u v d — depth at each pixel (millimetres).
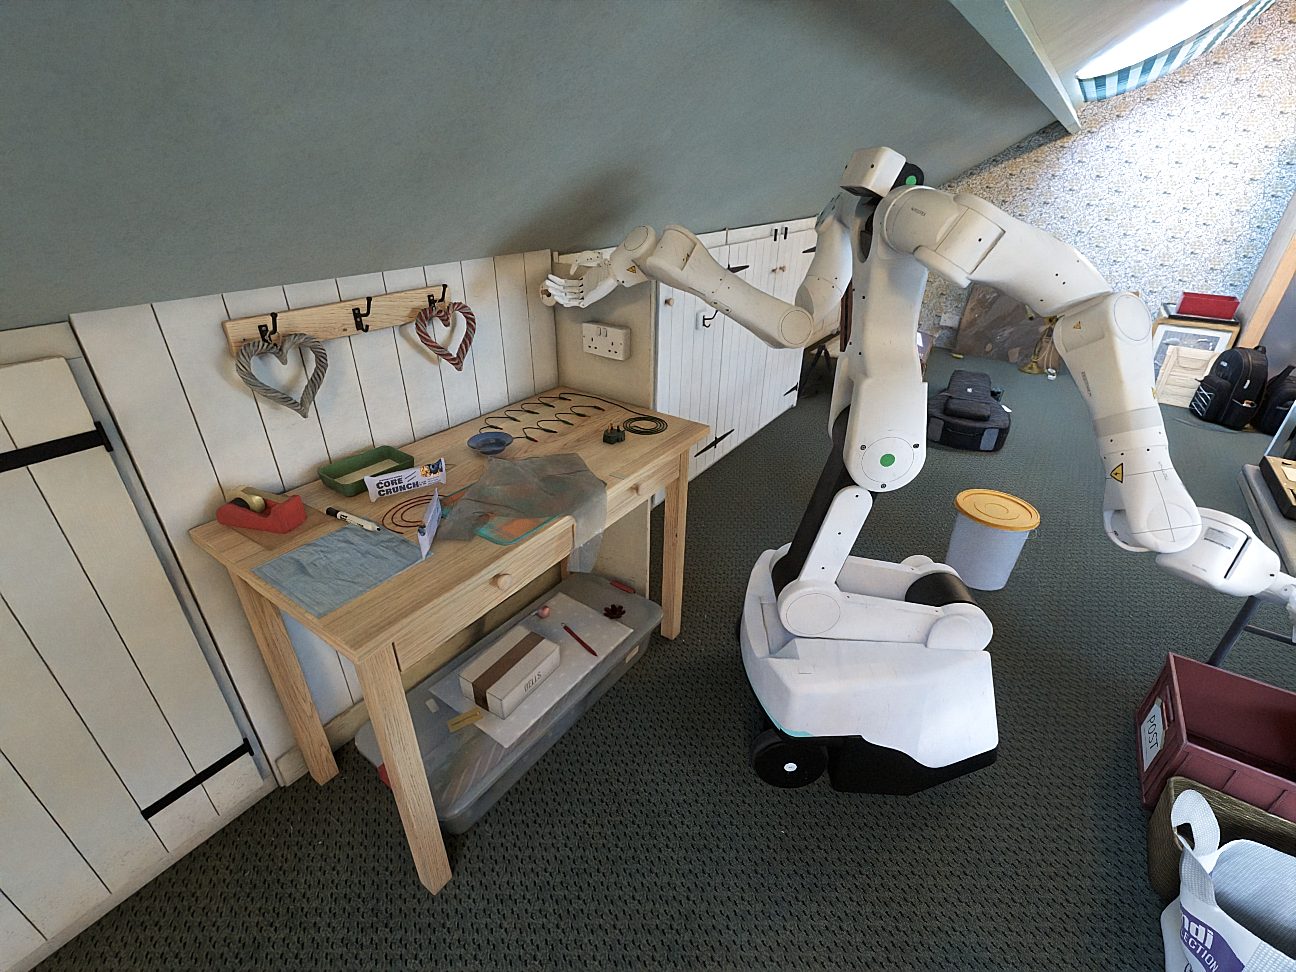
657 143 1320
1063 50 2253
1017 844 1367
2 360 871
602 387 1790
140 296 952
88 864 1141
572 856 1327
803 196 2643
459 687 1552
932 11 1320
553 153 1136
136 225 784
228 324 1071
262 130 724
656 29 901
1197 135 3847
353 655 856
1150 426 846
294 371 1207
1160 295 4249
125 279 889
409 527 1138
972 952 1177
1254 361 3528
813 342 5227
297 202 903
